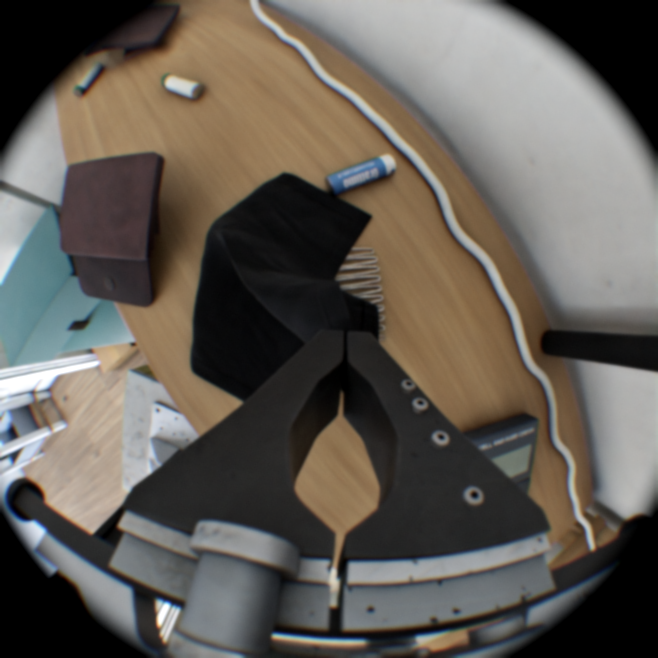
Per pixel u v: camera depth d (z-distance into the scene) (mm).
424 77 138
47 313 292
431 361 172
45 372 556
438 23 88
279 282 121
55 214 277
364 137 164
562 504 189
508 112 109
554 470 185
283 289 114
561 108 76
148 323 161
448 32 90
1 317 274
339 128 162
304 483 171
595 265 120
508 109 107
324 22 149
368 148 164
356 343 93
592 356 123
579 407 200
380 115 163
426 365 172
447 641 167
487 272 172
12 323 277
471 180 185
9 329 277
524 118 102
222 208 161
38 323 286
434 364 172
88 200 117
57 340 367
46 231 277
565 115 77
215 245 148
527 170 129
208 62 152
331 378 81
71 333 395
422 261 169
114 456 892
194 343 155
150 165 114
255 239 141
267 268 133
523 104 95
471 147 158
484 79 103
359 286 164
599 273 120
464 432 172
